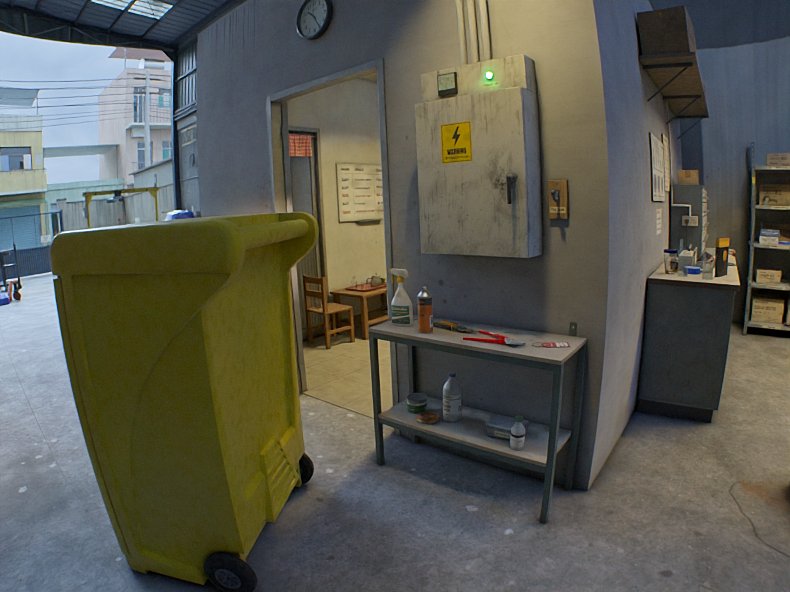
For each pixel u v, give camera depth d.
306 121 4.395
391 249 2.448
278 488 1.669
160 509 1.378
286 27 2.706
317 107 4.481
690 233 3.241
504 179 1.800
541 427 2.012
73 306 1.232
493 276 2.095
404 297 2.176
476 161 1.864
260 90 2.963
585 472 1.931
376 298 5.417
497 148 1.793
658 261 2.922
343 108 4.754
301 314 4.645
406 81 2.207
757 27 3.587
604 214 1.722
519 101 1.693
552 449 1.682
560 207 1.822
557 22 1.670
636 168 2.151
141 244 1.163
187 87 10.804
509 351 1.753
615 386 2.081
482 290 2.144
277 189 3.028
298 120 4.319
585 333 1.853
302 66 2.664
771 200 3.672
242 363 1.515
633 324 2.295
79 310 1.249
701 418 2.377
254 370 1.613
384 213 2.435
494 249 1.883
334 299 4.808
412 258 2.375
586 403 1.891
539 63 1.765
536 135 1.808
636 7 2.382
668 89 2.890
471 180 1.895
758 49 3.621
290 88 2.754
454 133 1.904
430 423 2.139
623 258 1.963
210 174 3.534
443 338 1.974
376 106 5.140
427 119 1.977
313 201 4.626
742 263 4.157
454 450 2.404
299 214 1.857
